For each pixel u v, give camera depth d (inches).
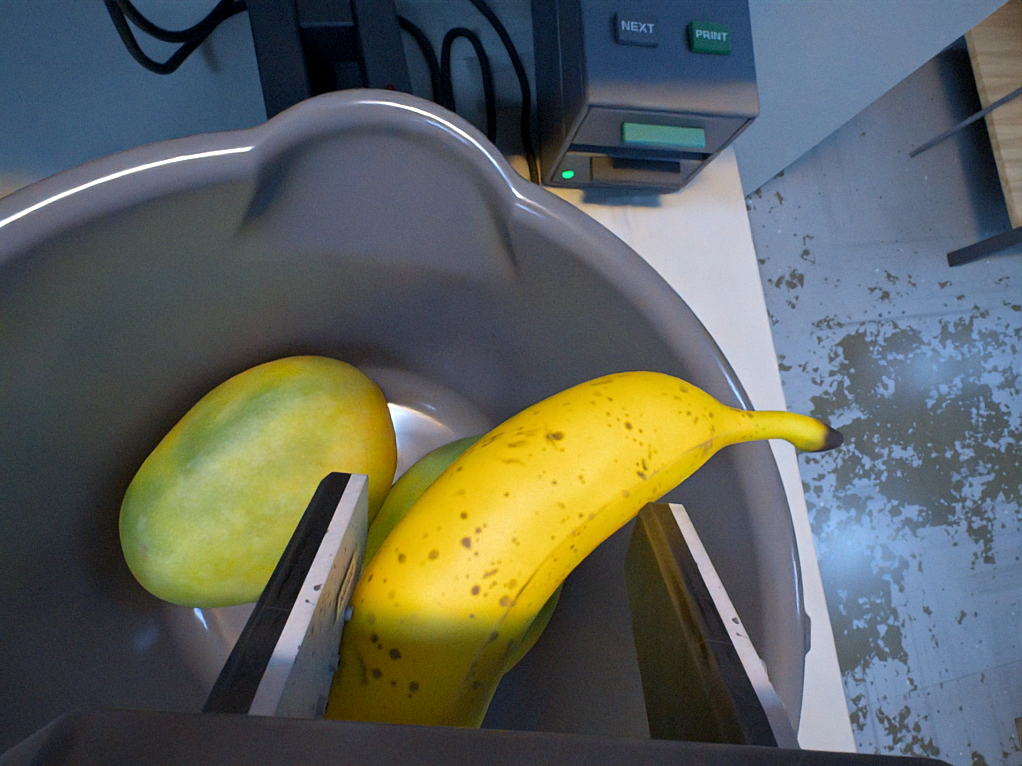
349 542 4.29
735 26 16.18
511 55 19.83
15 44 16.80
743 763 2.45
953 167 70.01
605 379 5.20
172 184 8.01
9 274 7.67
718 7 16.15
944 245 68.11
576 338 11.14
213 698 2.88
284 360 13.49
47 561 11.02
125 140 17.06
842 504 60.61
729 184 21.23
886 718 58.32
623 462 4.70
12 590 10.23
